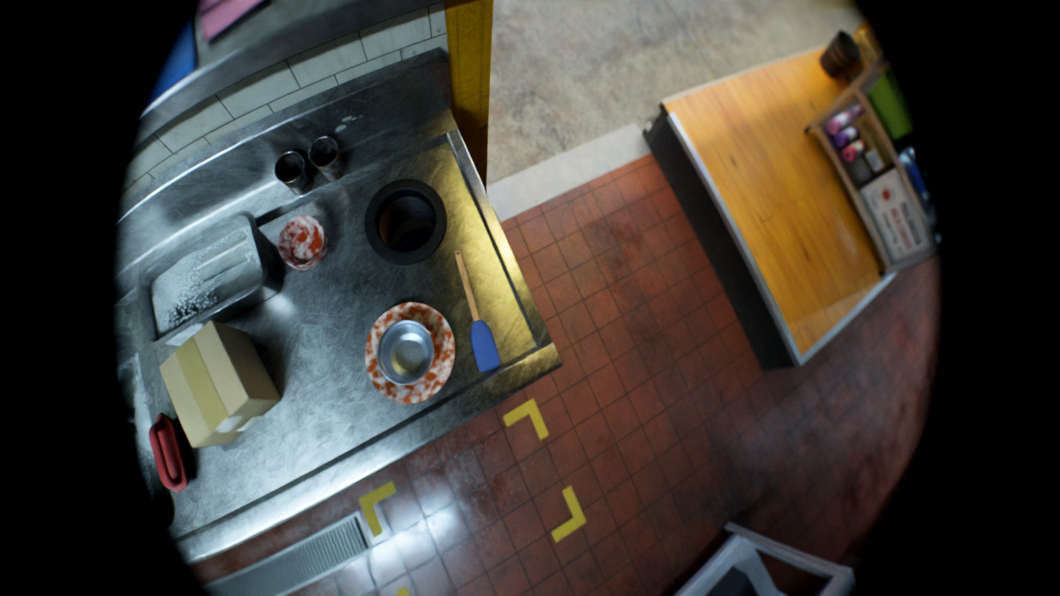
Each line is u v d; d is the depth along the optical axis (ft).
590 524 5.229
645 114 6.974
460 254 2.902
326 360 2.633
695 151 5.880
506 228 6.079
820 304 5.584
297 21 1.214
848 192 6.231
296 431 2.496
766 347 5.851
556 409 5.536
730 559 4.877
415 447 2.526
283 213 2.816
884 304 6.833
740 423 5.853
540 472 5.307
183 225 2.586
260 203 2.755
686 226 6.533
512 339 2.844
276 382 2.548
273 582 4.494
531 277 5.947
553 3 7.343
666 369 5.895
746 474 5.676
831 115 6.204
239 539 2.218
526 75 6.818
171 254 2.322
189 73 1.116
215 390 2.087
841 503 5.762
